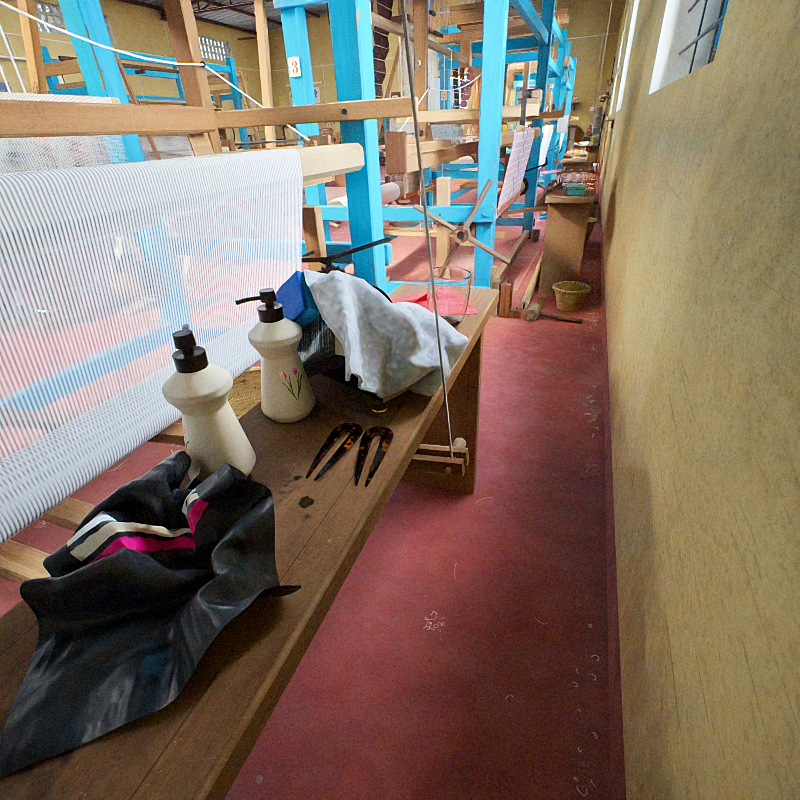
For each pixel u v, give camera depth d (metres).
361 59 1.212
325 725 0.789
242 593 0.359
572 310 2.461
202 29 11.629
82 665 0.329
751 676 0.336
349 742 0.766
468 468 1.226
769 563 0.335
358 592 1.015
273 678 0.330
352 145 1.265
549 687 0.826
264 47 2.201
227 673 0.330
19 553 0.819
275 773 0.733
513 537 1.130
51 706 0.307
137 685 0.317
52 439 0.660
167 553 0.400
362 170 1.351
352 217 1.434
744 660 0.349
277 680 0.334
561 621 0.934
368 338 0.595
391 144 1.907
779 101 0.448
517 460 1.389
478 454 1.423
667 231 0.926
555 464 1.365
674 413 0.660
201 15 11.294
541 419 1.576
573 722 0.776
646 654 0.615
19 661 0.345
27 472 0.666
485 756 0.740
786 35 0.456
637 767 0.579
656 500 0.687
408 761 0.739
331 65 13.281
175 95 11.168
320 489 0.497
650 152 1.396
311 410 0.627
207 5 10.066
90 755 0.289
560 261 2.631
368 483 0.498
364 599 0.999
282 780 0.724
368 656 0.890
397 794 0.703
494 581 1.023
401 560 1.085
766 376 0.385
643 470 0.809
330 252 1.615
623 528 0.912
